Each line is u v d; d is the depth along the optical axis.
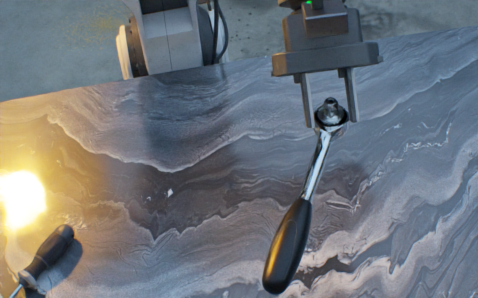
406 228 1.022
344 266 0.992
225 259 1.014
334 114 0.832
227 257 1.016
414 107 1.163
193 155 1.134
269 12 2.410
